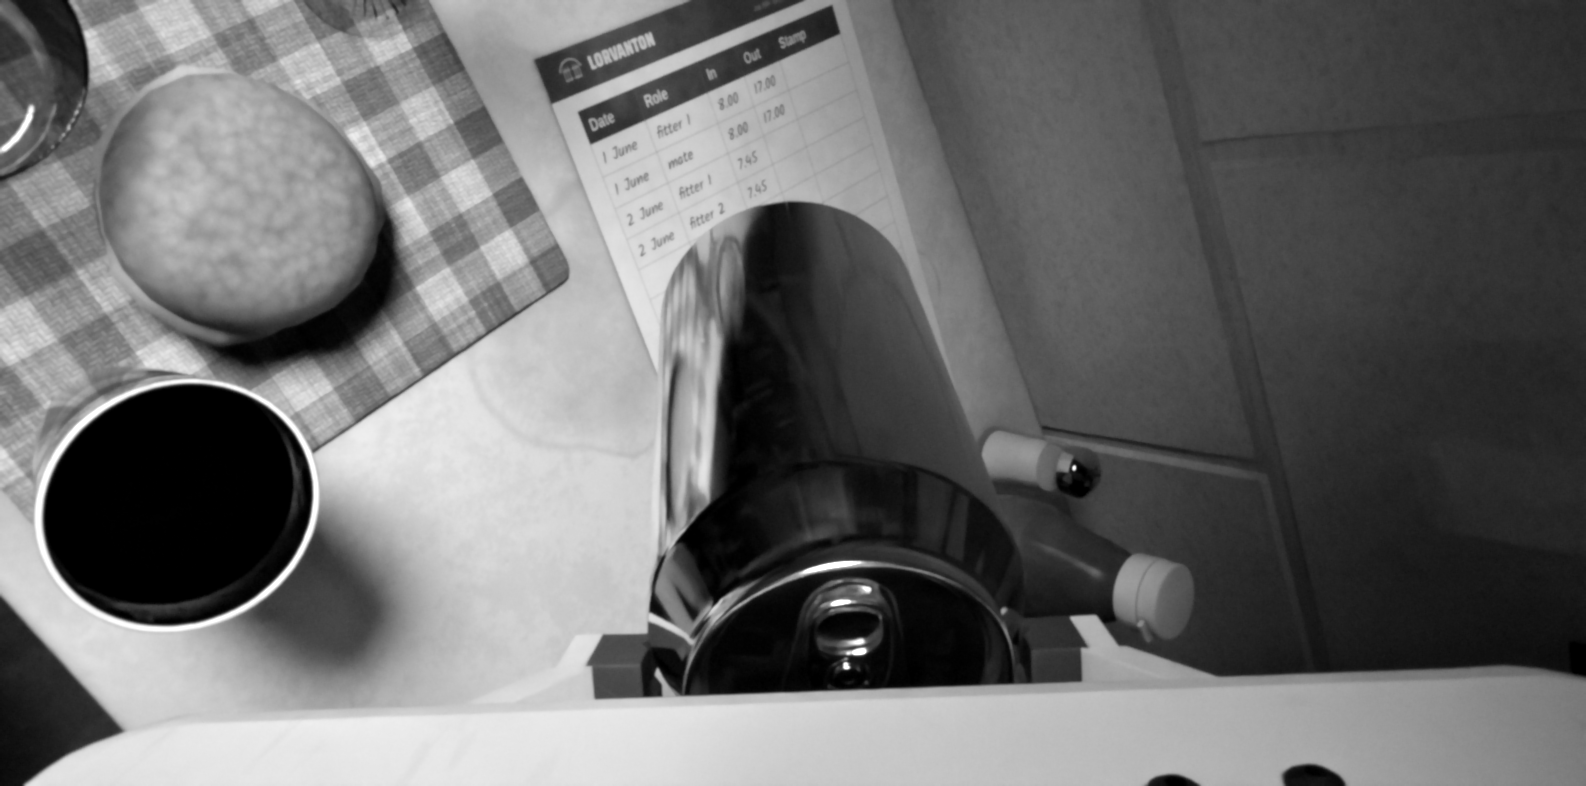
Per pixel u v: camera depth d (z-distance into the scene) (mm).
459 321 496
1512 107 473
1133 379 732
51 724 1029
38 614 404
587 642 184
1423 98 497
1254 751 117
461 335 497
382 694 490
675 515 174
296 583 462
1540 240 496
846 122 641
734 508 163
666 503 181
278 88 402
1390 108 510
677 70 562
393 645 492
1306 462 667
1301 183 564
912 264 687
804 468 163
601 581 560
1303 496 685
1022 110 669
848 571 159
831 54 629
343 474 471
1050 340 769
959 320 723
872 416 174
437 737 131
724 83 582
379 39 463
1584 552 569
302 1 442
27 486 395
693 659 160
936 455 171
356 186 413
